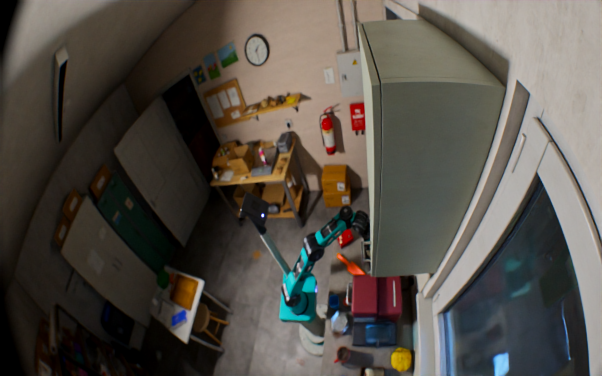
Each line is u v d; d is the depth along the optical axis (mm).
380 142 396
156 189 2551
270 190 3039
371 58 406
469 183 409
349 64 1808
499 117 283
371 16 1551
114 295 1637
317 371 1682
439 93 300
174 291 1735
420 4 632
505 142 286
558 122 112
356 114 2203
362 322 1100
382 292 983
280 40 1832
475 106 290
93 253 1381
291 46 1863
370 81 335
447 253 614
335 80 2036
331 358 1040
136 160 2146
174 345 2009
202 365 1832
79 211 1199
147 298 2293
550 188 155
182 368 1795
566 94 85
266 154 2420
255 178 2297
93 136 1646
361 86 1930
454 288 575
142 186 2269
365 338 1042
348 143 2524
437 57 354
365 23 661
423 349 728
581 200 77
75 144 1273
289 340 1940
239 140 2765
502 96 254
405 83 307
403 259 680
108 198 1758
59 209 944
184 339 1392
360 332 1072
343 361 942
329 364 1020
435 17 523
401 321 1060
